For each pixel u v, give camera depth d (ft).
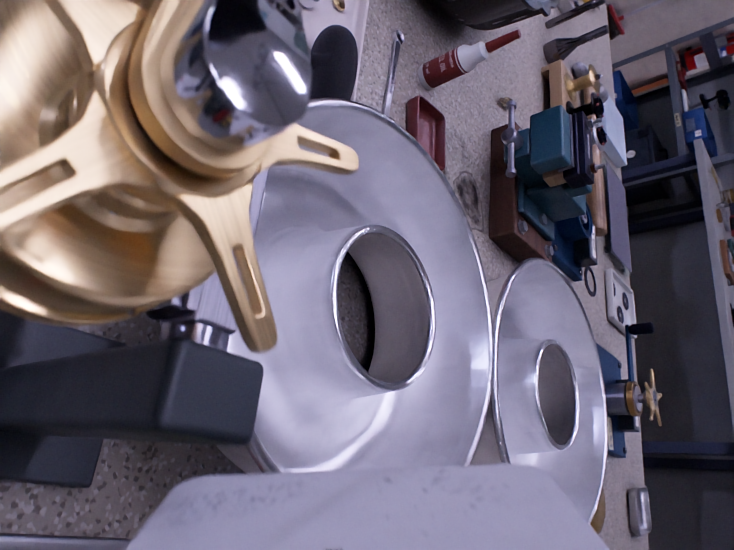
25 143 0.273
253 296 0.286
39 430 0.601
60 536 0.752
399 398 1.319
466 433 1.181
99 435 0.546
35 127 0.278
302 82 0.255
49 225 0.276
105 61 0.239
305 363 0.960
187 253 0.334
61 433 0.603
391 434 1.250
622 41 13.484
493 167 1.986
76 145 0.224
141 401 0.414
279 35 0.251
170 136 0.237
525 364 1.488
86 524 0.775
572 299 1.785
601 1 2.622
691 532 7.342
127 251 0.305
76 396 0.494
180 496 0.360
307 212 1.215
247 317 0.276
